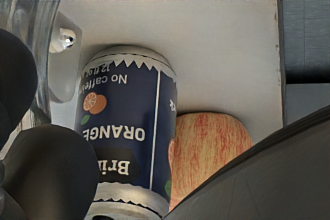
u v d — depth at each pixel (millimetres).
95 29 627
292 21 1862
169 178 608
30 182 141
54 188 141
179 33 620
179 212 54
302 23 1864
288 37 1911
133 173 588
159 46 636
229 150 678
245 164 52
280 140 51
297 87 1973
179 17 604
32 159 143
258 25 602
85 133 612
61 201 141
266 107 691
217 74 659
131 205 584
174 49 637
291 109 1952
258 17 594
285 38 1915
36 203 139
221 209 51
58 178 142
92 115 615
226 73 656
